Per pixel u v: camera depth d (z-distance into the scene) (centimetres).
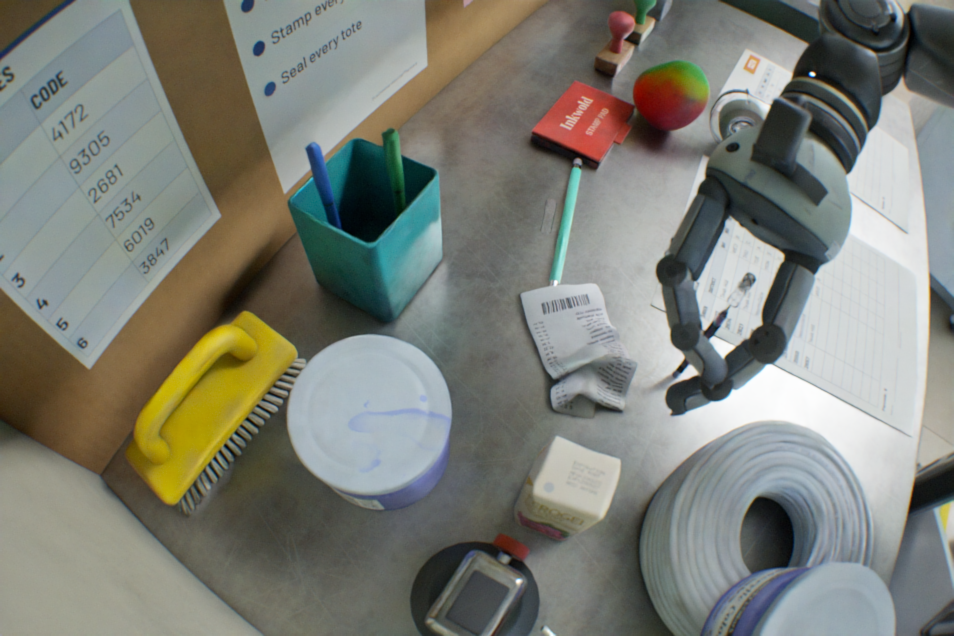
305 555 32.7
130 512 32.6
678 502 29.9
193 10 25.0
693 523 29.1
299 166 42.3
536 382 39.7
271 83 34.4
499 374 40.0
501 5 58.3
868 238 48.3
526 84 58.0
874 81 21.3
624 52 59.0
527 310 42.3
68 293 26.1
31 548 14.8
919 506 70.4
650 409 38.6
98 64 21.2
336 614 30.7
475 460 36.6
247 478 35.2
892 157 56.3
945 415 114.4
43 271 23.7
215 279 39.3
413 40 47.1
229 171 35.2
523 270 44.7
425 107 55.4
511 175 50.3
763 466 30.5
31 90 18.0
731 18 71.7
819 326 42.2
